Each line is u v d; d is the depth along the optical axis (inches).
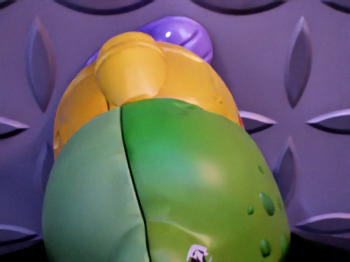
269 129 7.18
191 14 6.49
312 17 6.64
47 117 6.84
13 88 6.65
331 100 7.09
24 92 6.69
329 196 7.67
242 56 6.75
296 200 7.65
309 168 7.46
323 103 7.10
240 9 6.52
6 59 6.51
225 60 6.75
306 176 7.51
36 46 6.48
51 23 6.39
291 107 7.08
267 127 7.16
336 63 6.90
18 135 6.90
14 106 6.74
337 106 7.13
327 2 6.58
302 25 6.66
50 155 7.05
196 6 6.46
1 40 6.41
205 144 3.56
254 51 6.74
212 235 3.40
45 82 6.66
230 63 6.77
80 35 6.47
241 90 6.93
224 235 3.43
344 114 7.19
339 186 7.62
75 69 6.63
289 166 7.42
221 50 6.70
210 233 3.40
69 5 6.32
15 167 7.07
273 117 7.11
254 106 7.03
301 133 7.24
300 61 6.84
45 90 6.70
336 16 6.66
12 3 6.26
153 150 3.48
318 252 3.52
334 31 6.73
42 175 7.15
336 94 7.06
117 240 3.37
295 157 7.38
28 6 6.29
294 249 4.14
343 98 7.10
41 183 7.19
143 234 3.24
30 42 6.45
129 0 6.36
